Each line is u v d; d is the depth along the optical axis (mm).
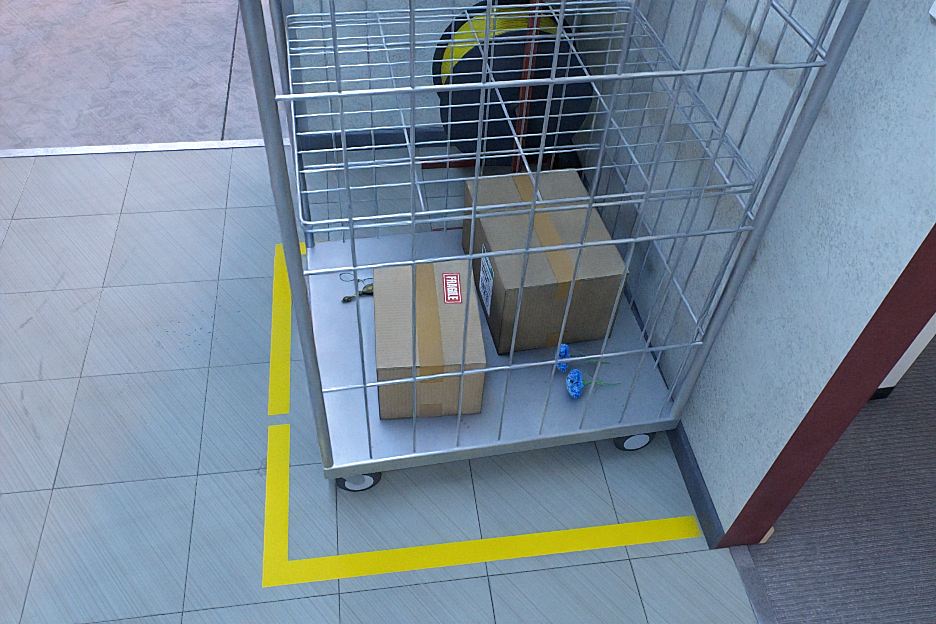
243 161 2455
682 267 1701
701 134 1560
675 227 1723
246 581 1540
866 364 1165
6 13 3015
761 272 1364
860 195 1079
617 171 1827
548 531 1644
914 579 1611
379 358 1503
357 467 1552
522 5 1567
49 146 2459
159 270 2111
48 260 2116
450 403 1598
